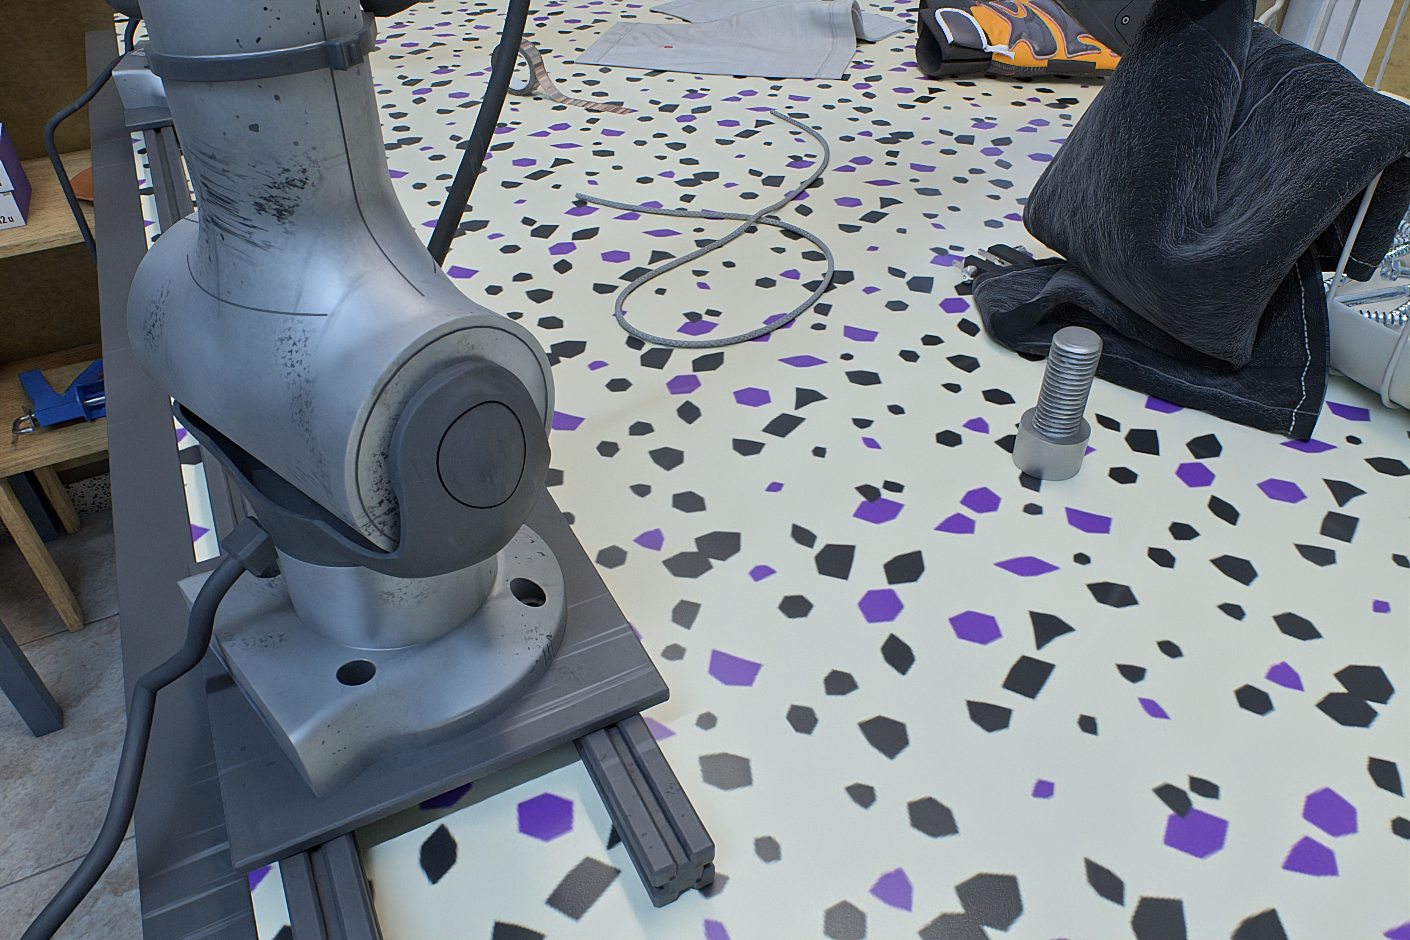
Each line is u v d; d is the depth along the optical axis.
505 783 0.318
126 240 0.634
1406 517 0.414
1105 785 0.315
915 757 0.324
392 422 0.226
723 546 0.403
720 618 0.373
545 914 0.284
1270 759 0.322
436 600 0.294
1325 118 0.418
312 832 0.275
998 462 0.445
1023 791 0.314
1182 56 0.441
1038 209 0.531
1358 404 0.478
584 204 0.663
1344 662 0.353
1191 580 0.386
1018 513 0.418
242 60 0.199
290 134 0.212
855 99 0.824
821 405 0.480
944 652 0.359
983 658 0.356
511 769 0.322
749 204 0.661
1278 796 0.311
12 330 1.509
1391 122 0.395
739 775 0.319
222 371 0.239
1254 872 0.292
